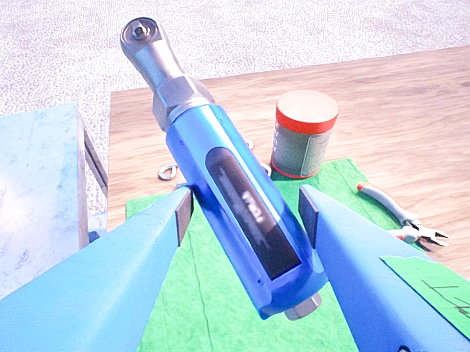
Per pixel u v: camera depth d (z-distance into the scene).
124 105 0.505
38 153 0.605
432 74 0.581
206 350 0.251
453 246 0.323
